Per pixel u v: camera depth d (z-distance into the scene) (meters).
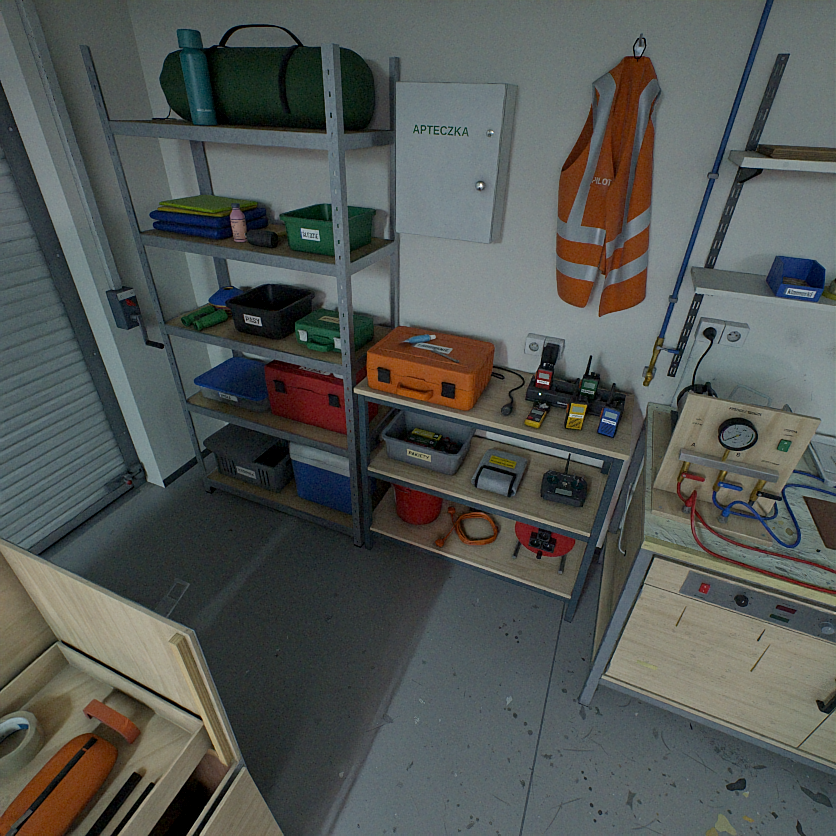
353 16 1.608
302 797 1.488
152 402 2.440
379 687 1.775
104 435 2.393
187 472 2.758
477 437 2.238
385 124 1.738
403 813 1.462
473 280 1.898
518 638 1.955
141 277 2.222
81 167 1.844
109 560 2.222
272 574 2.183
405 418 2.220
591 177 1.495
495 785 1.529
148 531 2.376
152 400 2.437
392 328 2.128
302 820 1.441
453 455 1.922
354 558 2.273
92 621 0.939
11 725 0.989
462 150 1.542
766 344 1.611
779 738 1.456
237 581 2.146
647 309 1.702
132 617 0.839
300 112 1.545
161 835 1.274
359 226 1.743
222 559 2.246
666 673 1.506
